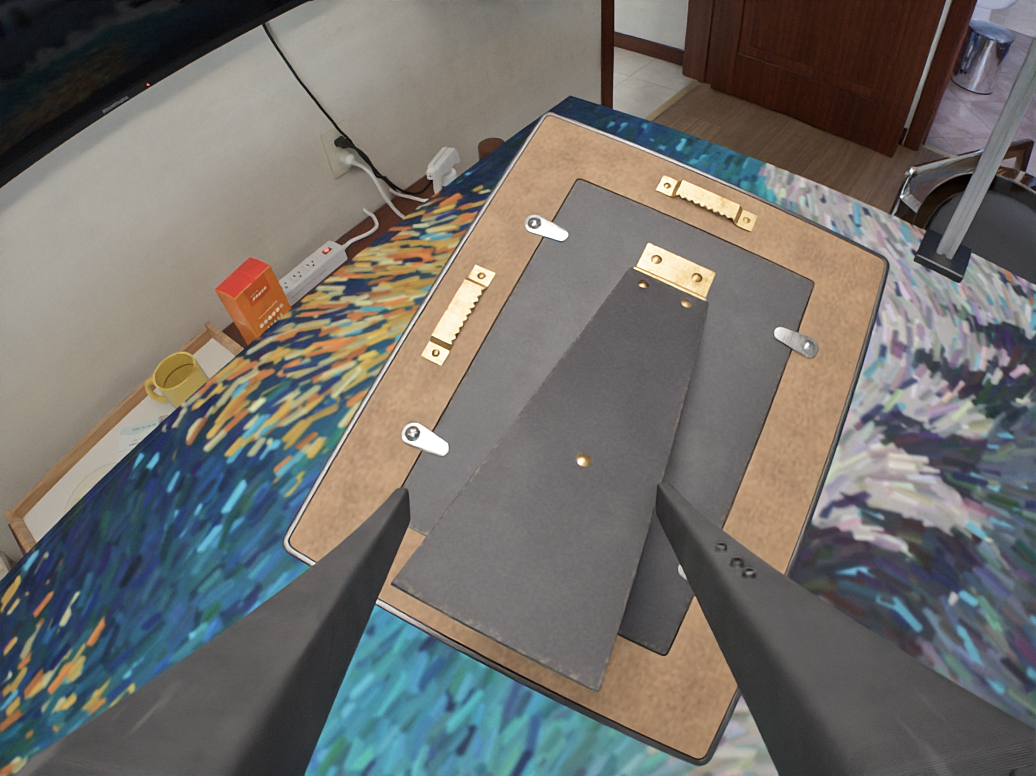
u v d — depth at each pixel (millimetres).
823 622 90
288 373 615
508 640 143
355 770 399
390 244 717
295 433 572
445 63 1371
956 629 413
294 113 1136
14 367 915
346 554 126
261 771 69
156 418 1079
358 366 612
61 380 1004
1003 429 508
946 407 528
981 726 60
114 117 861
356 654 449
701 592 126
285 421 581
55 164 820
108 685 439
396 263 696
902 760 58
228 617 471
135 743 64
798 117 2380
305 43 1069
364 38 1164
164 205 1017
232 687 78
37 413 989
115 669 447
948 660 401
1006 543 446
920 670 74
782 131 2353
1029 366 545
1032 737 57
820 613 93
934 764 56
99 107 786
